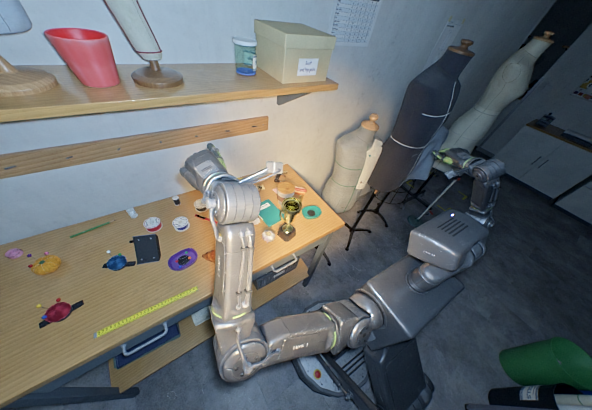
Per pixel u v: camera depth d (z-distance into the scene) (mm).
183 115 807
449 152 805
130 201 926
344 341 511
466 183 3166
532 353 1372
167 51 655
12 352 568
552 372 1265
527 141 3105
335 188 1275
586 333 1813
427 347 1554
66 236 805
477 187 740
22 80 429
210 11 648
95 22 539
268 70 739
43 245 769
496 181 686
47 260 697
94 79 478
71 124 646
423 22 1173
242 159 1118
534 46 1426
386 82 1348
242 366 362
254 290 1415
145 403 1155
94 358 603
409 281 591
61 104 427
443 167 2025
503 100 1594
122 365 1031
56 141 654
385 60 1209
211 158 407
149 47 506
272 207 1043
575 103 2949
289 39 613
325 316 511
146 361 1092
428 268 533
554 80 3025
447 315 1741
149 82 528
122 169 817
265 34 675
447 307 1788
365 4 909
